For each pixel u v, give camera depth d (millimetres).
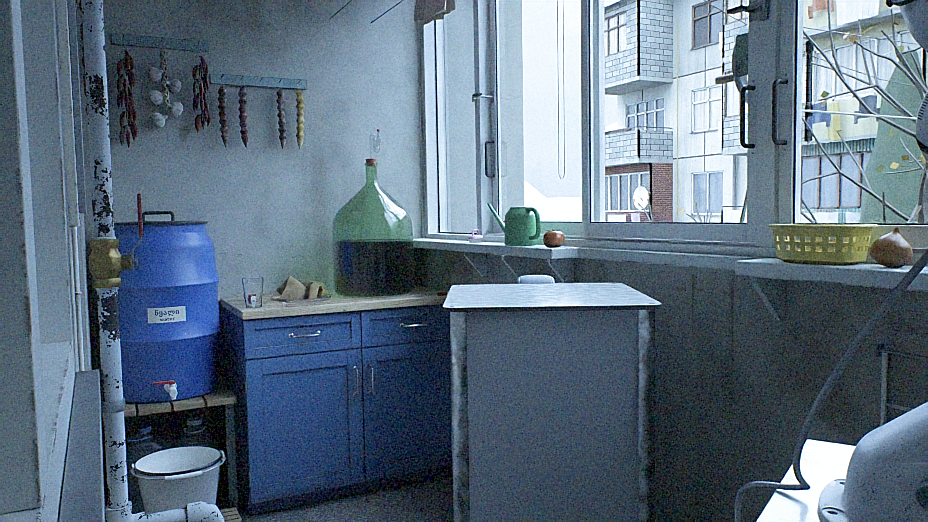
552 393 1445
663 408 1910
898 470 590
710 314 1748
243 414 2551
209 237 2601
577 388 1443
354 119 3090
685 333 1825
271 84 2910
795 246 1415
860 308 1403
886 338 1359
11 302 392
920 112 535
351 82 3075
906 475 586
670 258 1833
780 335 1571
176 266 2419
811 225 1374
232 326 2672
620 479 1453
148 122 2726
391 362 2735
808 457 794
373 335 2696
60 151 946
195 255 2472
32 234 435
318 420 2617
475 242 2658
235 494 2525
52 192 945
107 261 985
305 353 2594
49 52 935
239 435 2649
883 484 598
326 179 3049
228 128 2858
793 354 1543
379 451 2732
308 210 3021
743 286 1654
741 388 1674
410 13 3180
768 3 1572
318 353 2596
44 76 934
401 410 2764
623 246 2043
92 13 967
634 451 1448
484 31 2747
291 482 2576
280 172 2960
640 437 1442
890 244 1262
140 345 2392
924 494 578
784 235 1434
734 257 1650
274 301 2732
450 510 2589
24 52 922
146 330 2392
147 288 2376
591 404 1444
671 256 1830
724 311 1708
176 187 2783
